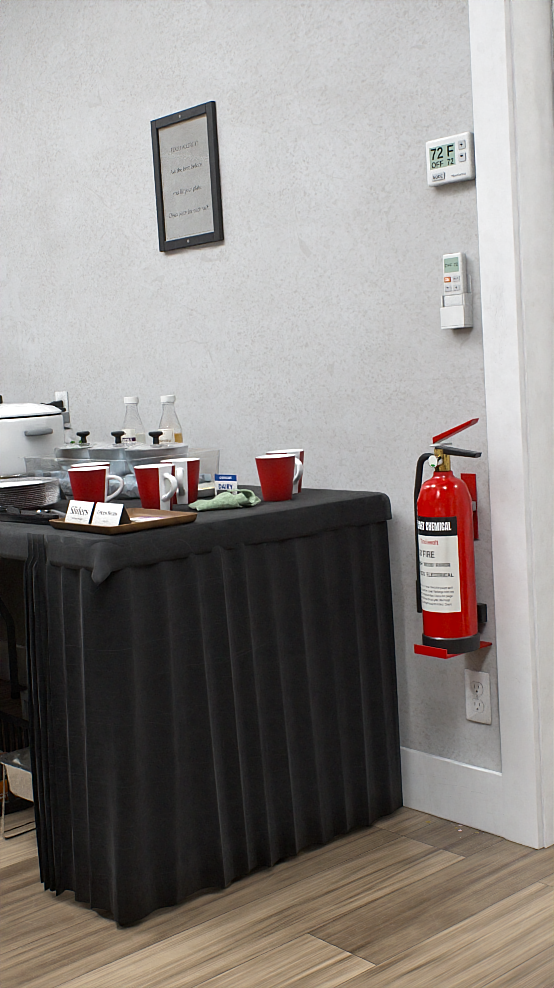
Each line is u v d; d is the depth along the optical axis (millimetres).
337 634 2638
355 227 2771
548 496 2516
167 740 2331
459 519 2501
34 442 3361
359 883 2437
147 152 3335
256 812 2495
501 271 2452
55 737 2405
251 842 2488
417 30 2569
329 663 2617
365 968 2094
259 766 2487
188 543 2364
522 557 2493
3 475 3340
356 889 2410
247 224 3053
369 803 2704
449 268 2543
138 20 3298
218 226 3117
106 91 3448
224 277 3145
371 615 2701
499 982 2020
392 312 2714
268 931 2253
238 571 2449
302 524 2558
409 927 2235
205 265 3198
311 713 2580
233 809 2455
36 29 3688
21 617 4177
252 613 2475
